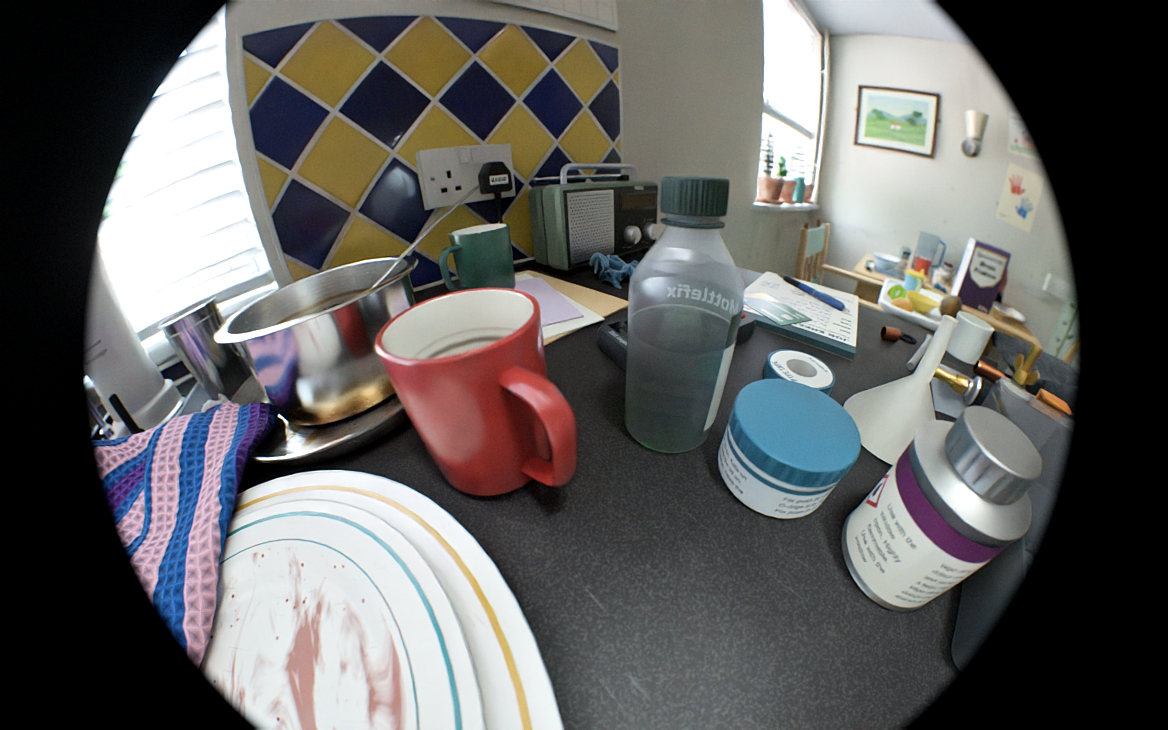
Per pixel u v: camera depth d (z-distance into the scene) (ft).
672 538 0.422
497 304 0.535
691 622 0.313
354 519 0.383
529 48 1.282
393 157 1.181
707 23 1.871
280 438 0.598
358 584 0.306
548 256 1.551
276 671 0.183
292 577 0.302
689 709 0.221
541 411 0.329
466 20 1.035
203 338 0.632
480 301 0.536
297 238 1.052
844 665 0.215
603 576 0.380
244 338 0.434
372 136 1.079
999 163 2.007
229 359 0.741
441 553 0.360
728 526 0.427
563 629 0.319
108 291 0.372
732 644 0.280
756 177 3.297
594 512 0.472
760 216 3.735
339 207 1.123
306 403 0.580
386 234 1.313
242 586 0.262
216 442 0.433
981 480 0.172
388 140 1.129
